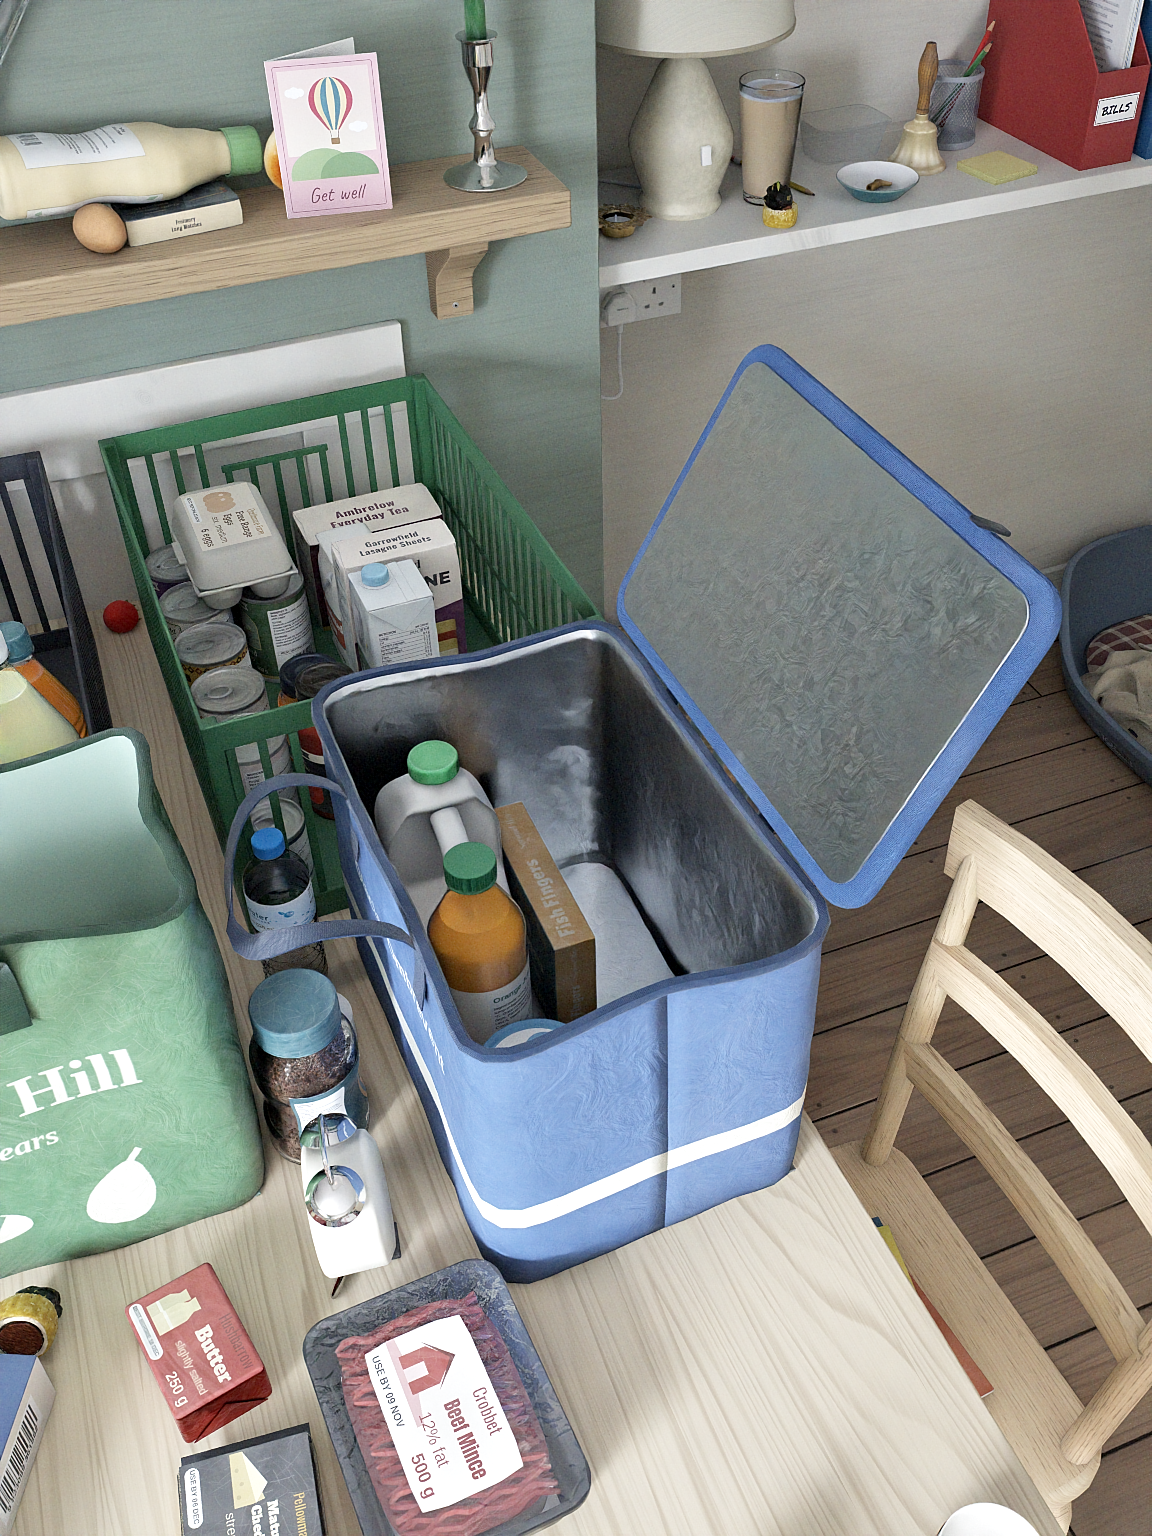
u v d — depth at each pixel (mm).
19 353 1593
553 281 1773
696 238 1901
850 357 2438
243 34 1485
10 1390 1011
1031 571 914
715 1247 1140
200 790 1541
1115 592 2929
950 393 2563
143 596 1574
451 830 1177
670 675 1189
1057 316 2547
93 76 1458
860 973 2317
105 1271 1136
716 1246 1141
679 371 2332
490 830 1238
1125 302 2584
